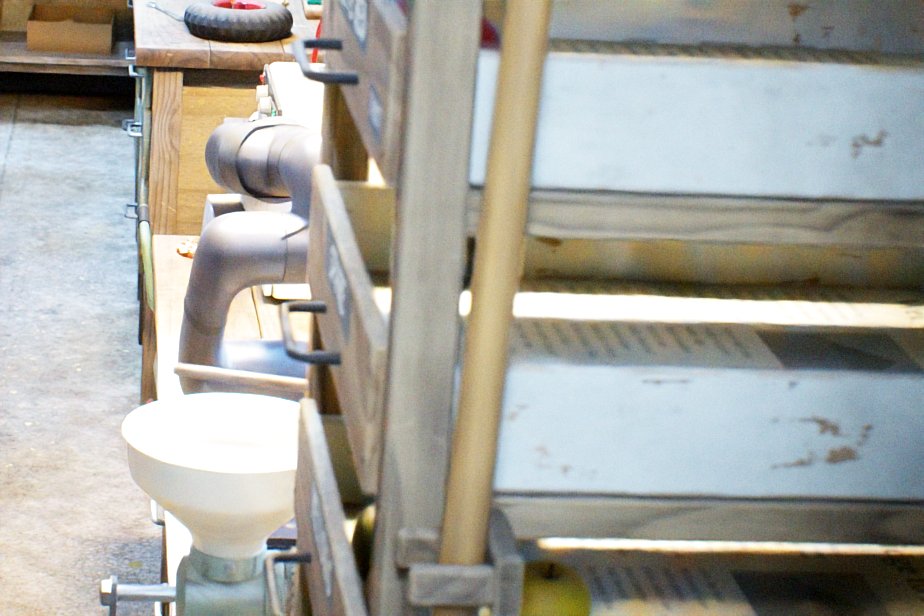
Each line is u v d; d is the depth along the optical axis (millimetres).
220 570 2272
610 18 1938
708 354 1805
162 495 2212
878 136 1507
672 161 1498
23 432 5483
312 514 1850
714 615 1830
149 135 5591
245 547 2270
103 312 6397
